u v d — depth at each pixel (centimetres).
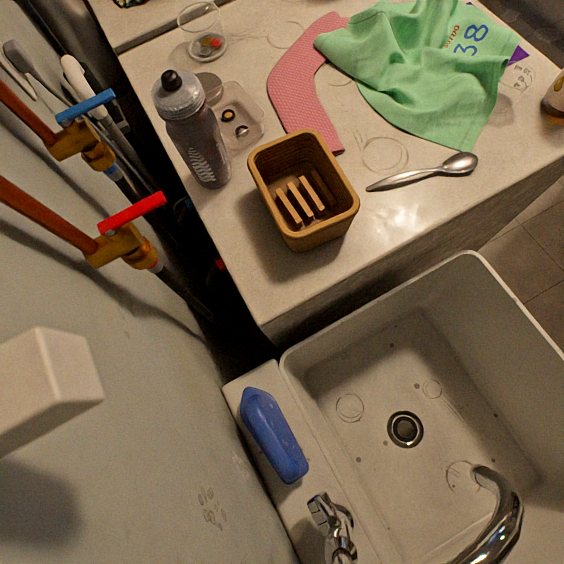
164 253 74.2
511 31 59.4
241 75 65.0
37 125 34.7
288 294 50.2
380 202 53.5
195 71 66.6
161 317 49.1
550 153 53.5
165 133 62.2
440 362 85.7
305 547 50.0
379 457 80.3
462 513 75.2
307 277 50.7
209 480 35.5
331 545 40.3
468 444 79.3
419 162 55.2
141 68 68.3
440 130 56.4
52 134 36.4
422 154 55.6
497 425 80.0
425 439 80.5
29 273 24.8
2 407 10.5
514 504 30.4
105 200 52.5
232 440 50.2
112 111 70.5
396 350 87.7
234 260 52.7
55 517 16.6
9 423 10.3
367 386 85.6
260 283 51.1
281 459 46.6
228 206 55.9
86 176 49.6
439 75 59.4
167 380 39.0
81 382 11.9
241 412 53.6
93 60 80.5
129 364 32.3
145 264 36.3
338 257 51.3
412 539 74.5
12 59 41.7
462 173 53.8
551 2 193.7
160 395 35.1
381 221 52.5
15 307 21.6
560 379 57.5
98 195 50.4
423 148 56.0
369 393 85.0
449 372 84.8
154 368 37.3
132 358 33.5
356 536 49.9
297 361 70.5
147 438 28.4
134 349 35.0
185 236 78.9
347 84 61.8
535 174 54.9
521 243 150.1
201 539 28.0
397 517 76.1
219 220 55.3
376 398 84.5
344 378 86.7
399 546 74.4
